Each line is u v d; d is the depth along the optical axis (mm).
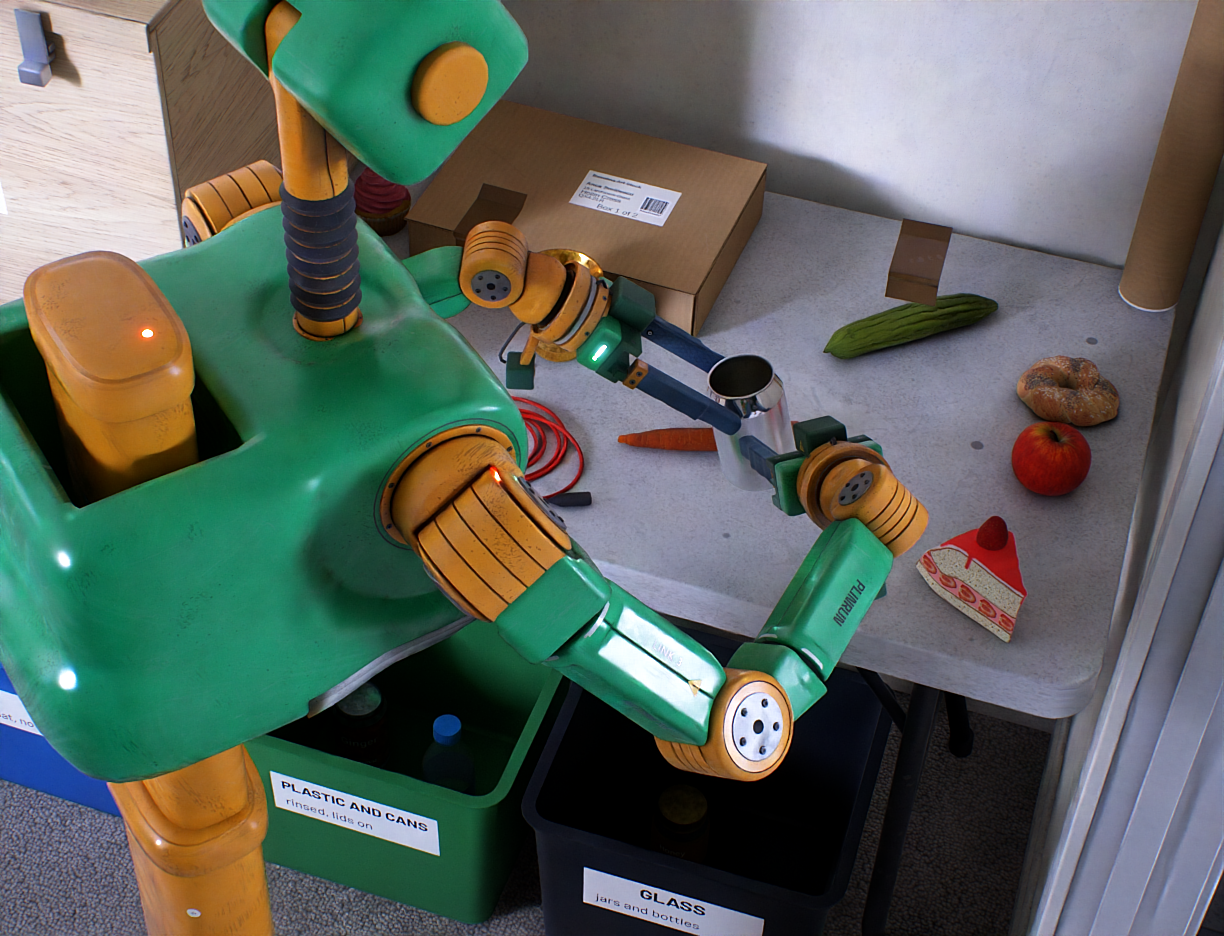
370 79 1074
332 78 1071
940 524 1780
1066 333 1979
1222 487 1370
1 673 2260
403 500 1202
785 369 1925
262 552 1170
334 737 2506
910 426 1872
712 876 2061
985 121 2018
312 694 1259
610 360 1592
